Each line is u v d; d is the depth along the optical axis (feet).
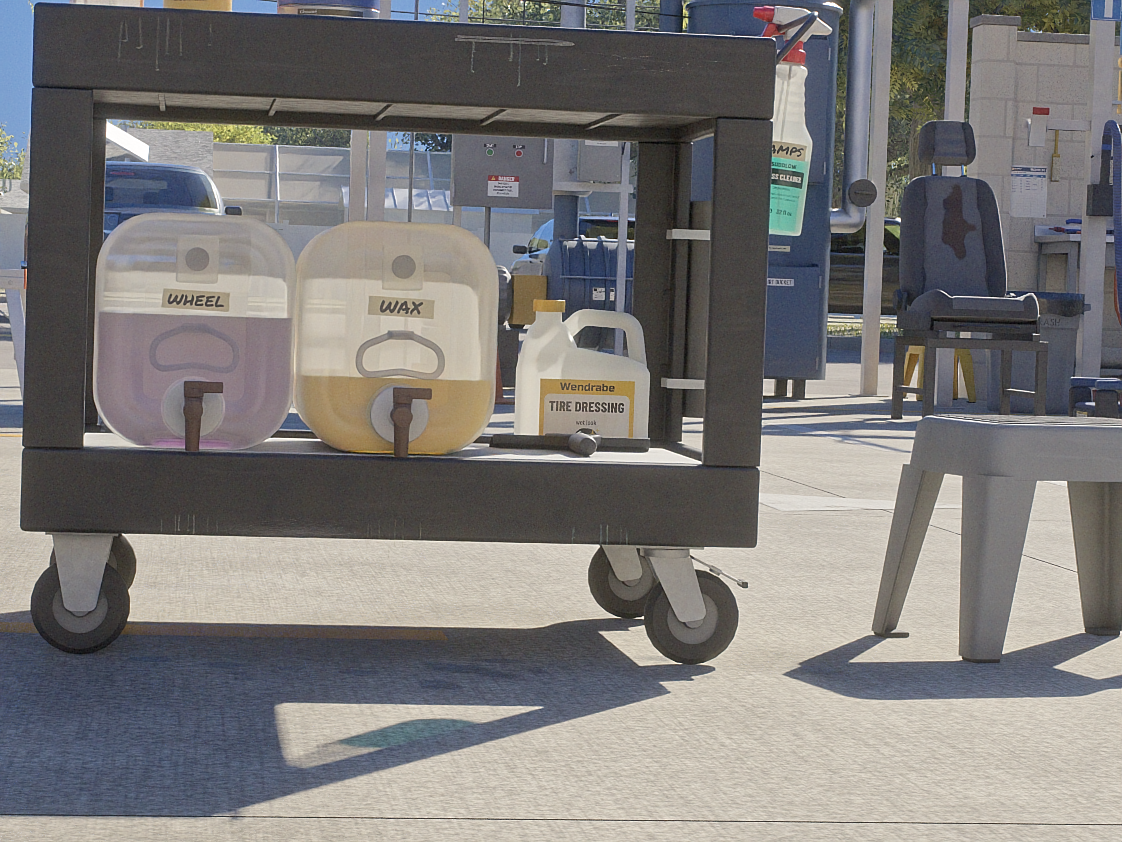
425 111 12.797
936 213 39.591
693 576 11.707
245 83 11.226
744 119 11.514
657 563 11.684
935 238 39.511
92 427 13.146
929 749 9.725
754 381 11.569
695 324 13.364
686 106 11.476
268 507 11.317
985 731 10.190
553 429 12.880
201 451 11.297
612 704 10.539
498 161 43.617
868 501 22.124
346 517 11.363
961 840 8.068
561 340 12.926
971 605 12.212
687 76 11.471
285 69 11.245
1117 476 12.437
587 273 45.819
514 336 45.907
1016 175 49.201
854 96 46.495
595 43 11.413
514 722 10.007
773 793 8.737
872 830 8.175
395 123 13.273
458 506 11.424
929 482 13.080
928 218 39.556
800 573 15.985
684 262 13.375
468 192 43.575
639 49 11.439
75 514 11.213
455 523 11.425
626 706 10.499
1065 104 49.272
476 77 11.352
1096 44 45.238
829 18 46.001
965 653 12.208
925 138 39.835
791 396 46.468
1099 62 45.259
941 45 107.158
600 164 44.048
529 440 12.266
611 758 9.295
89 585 11.365
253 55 11.225
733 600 11.764
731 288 11.537
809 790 8.814
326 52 11.264
